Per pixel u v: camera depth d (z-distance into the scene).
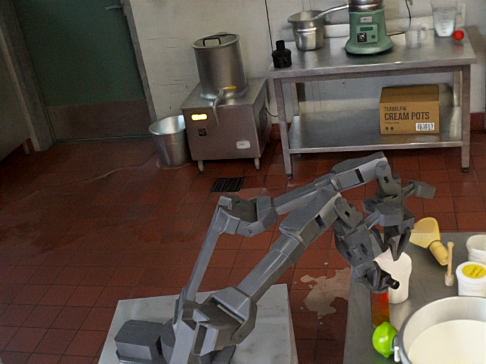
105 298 2.862
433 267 1.359
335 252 2.906
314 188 1.226
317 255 2.907
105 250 3.244
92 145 4.614
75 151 4.561
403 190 1.227
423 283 1.316
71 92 4.548
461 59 3.050
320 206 1.068
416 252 1.418
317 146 3.524
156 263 3.060
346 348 1.180
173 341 1.374
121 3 4.117
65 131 4.729
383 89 3.629
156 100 4.248
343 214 1.082
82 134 4.708
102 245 3.295
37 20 4.320
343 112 3.916
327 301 2.598
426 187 1.232
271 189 3.560
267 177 3.703
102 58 4.355
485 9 3.486
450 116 3.609
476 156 3.527
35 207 3.830
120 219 3.521
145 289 2.878
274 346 1.423
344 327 2.439
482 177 3.306
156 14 3.943
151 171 4.037
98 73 4.421
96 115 4.597
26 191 4.064
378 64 3.158
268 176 3.712
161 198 3.674
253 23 3.833
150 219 3.467
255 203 1.298
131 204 3.665
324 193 1.098
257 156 3.725
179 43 4.006
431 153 3.648
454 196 3.179
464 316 0.991
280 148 4.043
